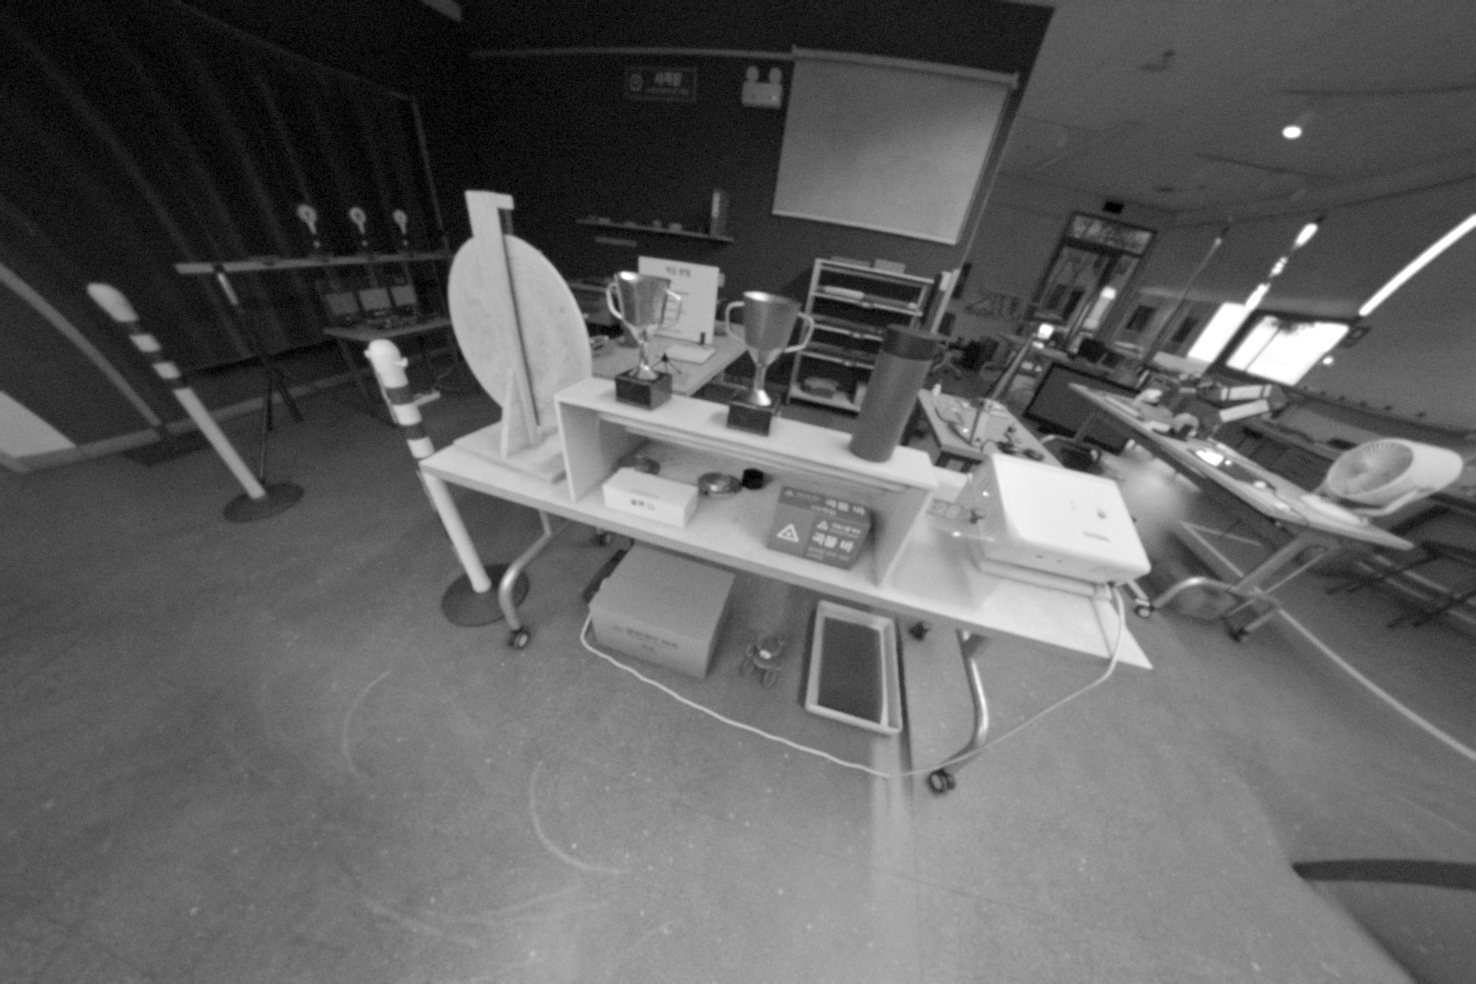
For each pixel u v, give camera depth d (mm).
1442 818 1018
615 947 668
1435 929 806
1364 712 1318
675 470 861
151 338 1066
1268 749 1148
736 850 834
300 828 715
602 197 3051
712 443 668
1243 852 886
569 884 739
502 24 2480
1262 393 1612
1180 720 1225
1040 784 1019
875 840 879
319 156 1924
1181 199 4070
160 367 1102
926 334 442
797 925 732
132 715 807
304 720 889
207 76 1482
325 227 2092
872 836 886
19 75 1189
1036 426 4003
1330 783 1063
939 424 1323
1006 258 5491
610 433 773
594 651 1204
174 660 929
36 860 617
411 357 3069
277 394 2228
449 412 2441
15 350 1345
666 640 1103
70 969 539
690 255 3153
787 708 1141
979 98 2134
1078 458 2699
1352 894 832
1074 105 2756
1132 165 3560
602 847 803
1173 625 1644
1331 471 1293
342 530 1458
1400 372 2302
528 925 673
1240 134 2510
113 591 1053
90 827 652
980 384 5304
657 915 720
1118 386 3273
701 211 2939
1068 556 627
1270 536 1381
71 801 677
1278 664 1497
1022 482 703
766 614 1432
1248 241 3524
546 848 784
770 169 2664
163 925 574
